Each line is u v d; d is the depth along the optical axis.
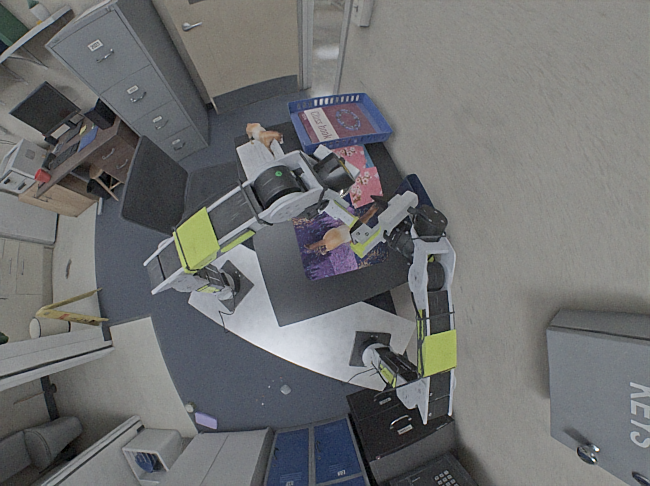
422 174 0.626
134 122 0.885
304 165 0.279
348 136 0.674
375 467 0.533
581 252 0.167
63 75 0.515
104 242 1.349
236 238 0.257
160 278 0.257
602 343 0.105
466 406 0.558
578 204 0.160
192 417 1.108
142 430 0.974
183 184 0.955
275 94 1.665
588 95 0.095
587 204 0.145
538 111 0.172
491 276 0.425
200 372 1.212
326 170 0.287
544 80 0.138
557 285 0.221
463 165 0.424
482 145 0.333
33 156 0.666
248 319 0.690
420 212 0.317
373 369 0.670
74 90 0.641
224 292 0.568
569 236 0.186
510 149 0.263
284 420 1.172
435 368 0.255
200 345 1.258
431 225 0.304
